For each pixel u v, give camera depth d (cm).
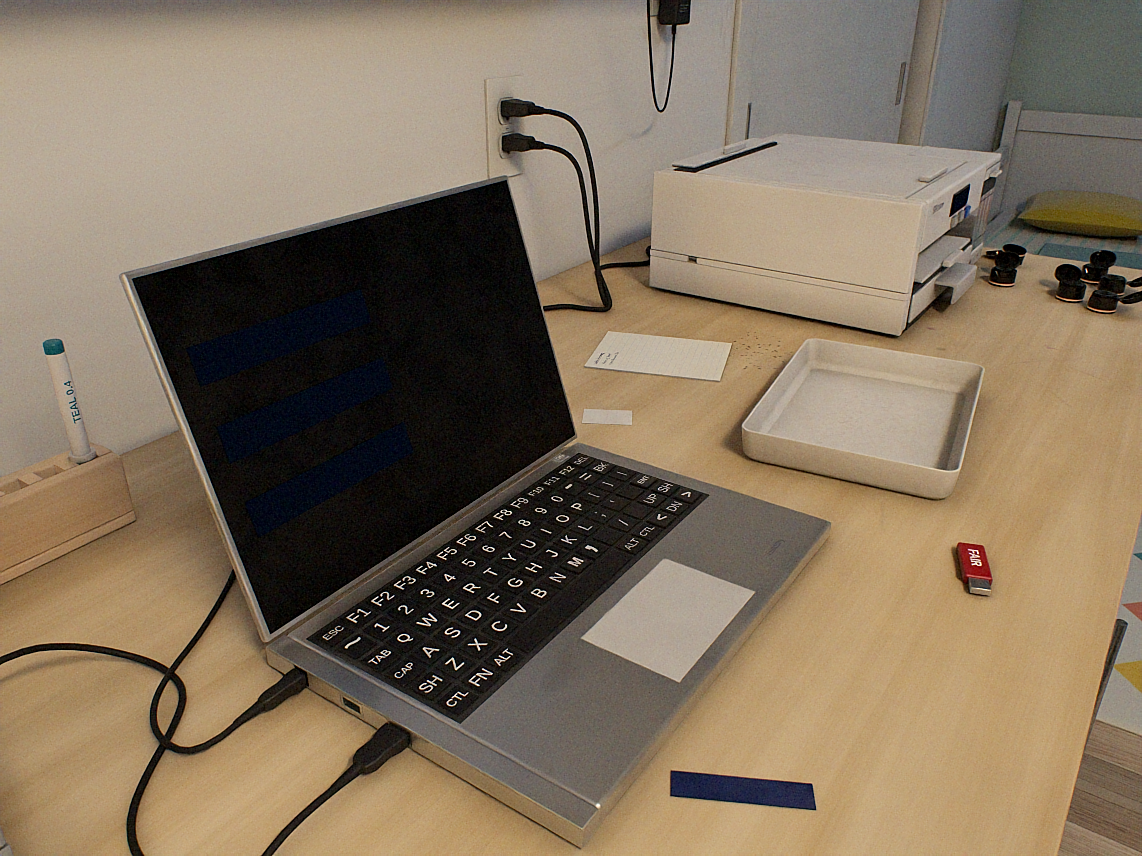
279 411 53.5
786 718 49.7
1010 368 94.2
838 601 59.0
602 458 73.3
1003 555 63.7
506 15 104.3
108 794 45.1
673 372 92.7
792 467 74.4
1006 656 54.2
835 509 69.2
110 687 51.9
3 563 60.2
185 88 74.8
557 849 42.2
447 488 63.9
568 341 101.1
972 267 112.5
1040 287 118.8
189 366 49.3
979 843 42.5
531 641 52.8
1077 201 299.9
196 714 50.0
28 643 55.3
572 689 49.5
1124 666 186.0
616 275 123.5
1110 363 95.4
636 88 130.7
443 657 51.8
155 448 78.2
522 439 70.3
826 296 104.2
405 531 60.8
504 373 68.9
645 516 65.1
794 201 102.2
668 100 138.9
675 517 64.9
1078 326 105.5
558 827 42.4
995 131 341.3
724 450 77.8
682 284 114.4
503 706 48.3
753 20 152.9
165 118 74.0
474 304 66.7
